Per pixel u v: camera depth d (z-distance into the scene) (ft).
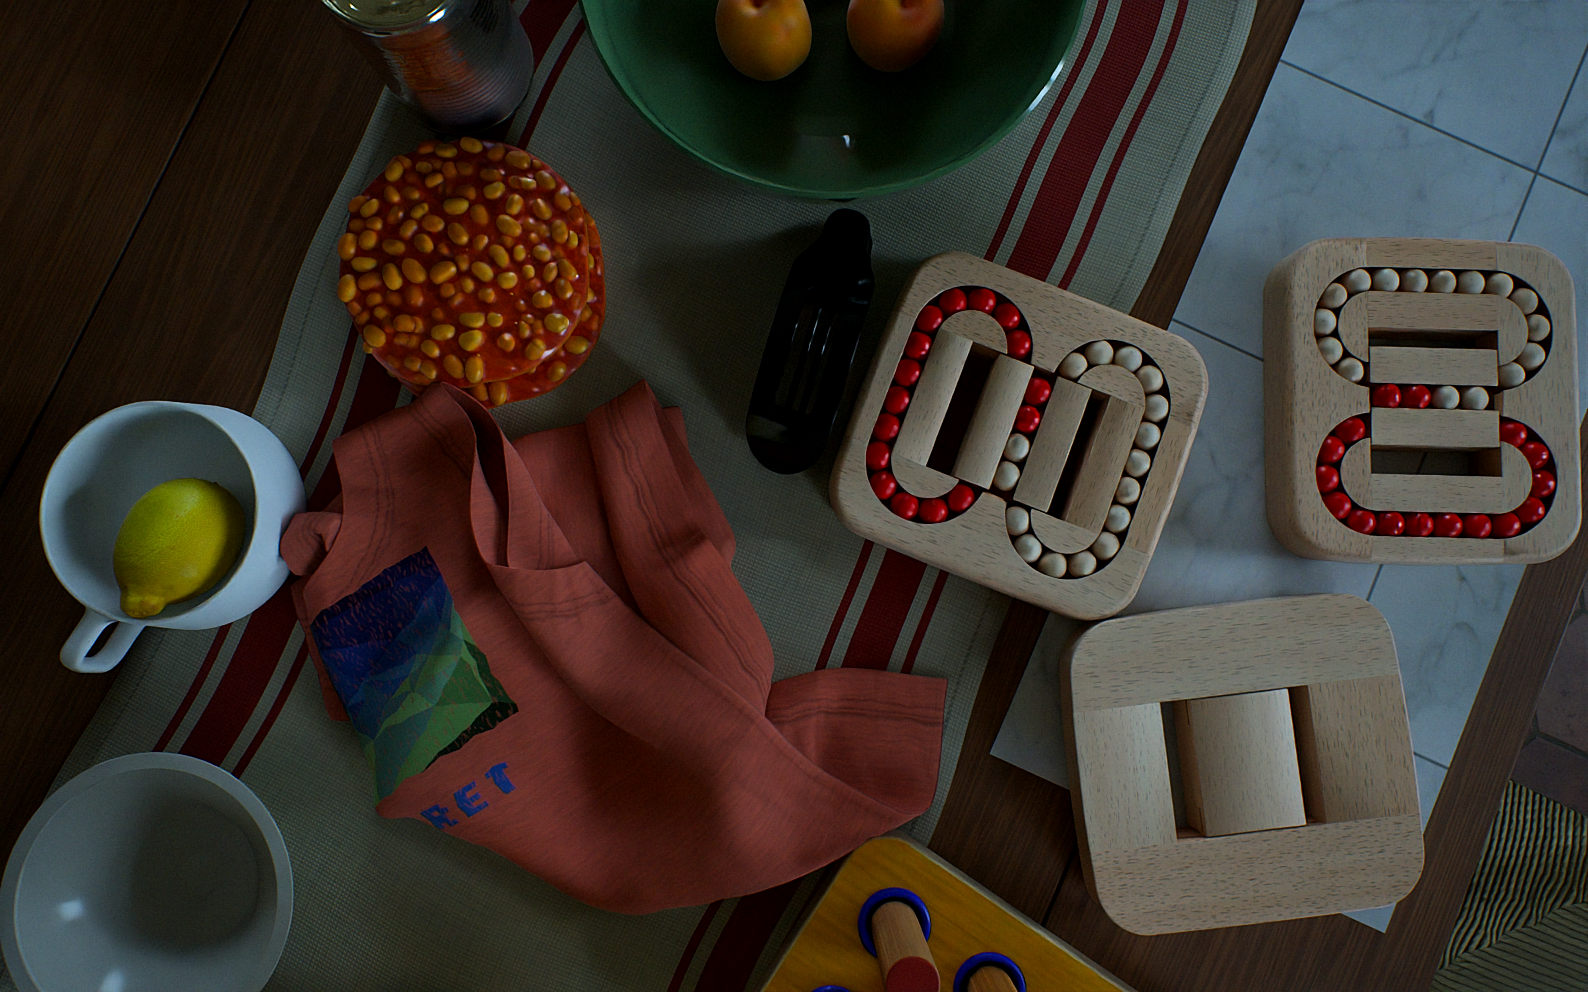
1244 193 1.857
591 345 1.815
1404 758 1.690
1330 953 1.758
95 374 1.809
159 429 1.781
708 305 1.829
